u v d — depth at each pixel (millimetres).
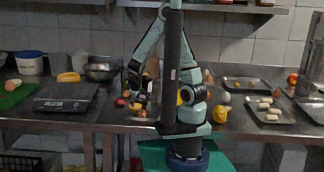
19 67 1557
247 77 1657
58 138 1938
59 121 1090
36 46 1709
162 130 882
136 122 1111
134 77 1002
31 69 1562
